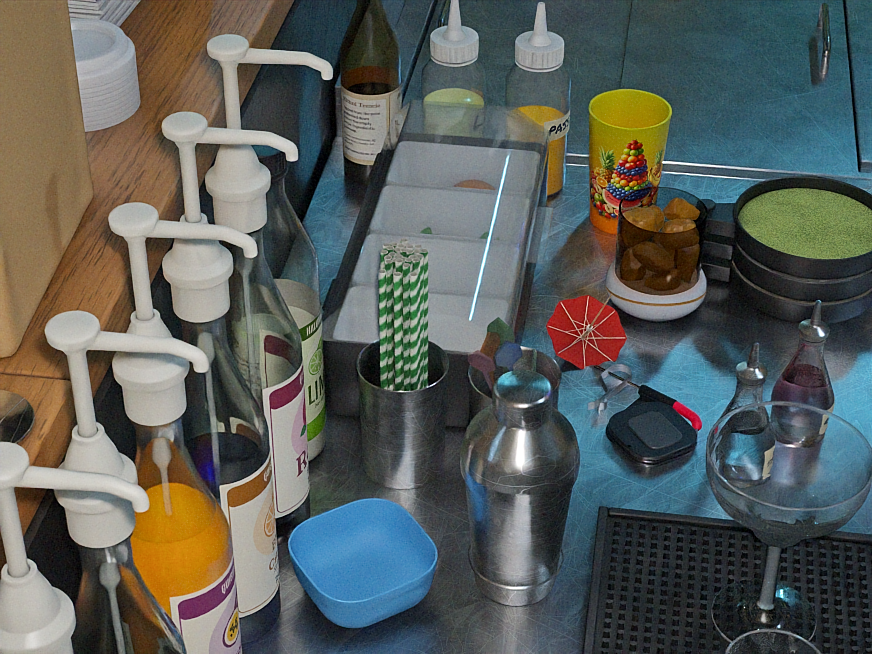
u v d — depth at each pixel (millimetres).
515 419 1196
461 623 1277
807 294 1565
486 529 1246
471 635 1267
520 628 1273
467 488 1245
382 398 1342
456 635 1267
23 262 1135
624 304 1575
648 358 1542
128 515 935
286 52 1119
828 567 1320
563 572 1321
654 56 2024
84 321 869
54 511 1079
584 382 1513
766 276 1573
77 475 779
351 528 1327
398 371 1340
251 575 1219
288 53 1118
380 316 1314
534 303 1610
